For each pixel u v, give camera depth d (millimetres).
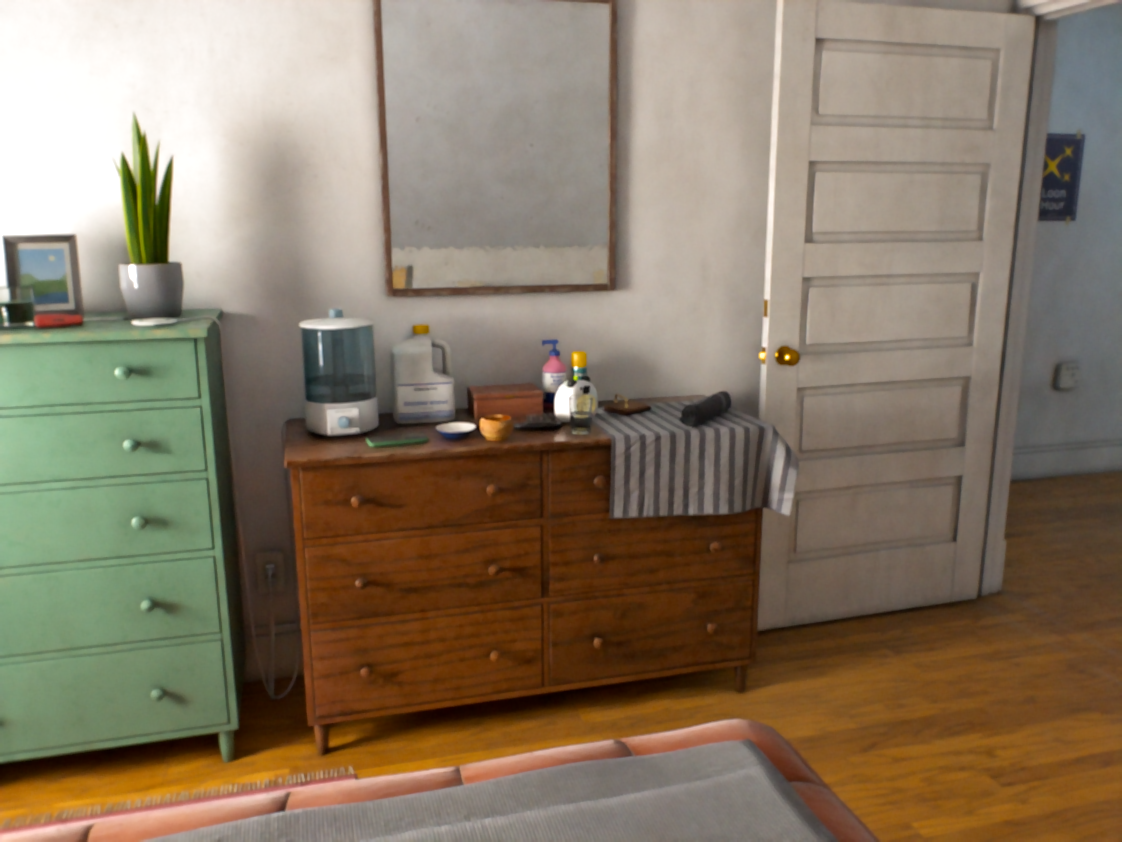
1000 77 3028
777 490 2635
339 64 2593
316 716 2443
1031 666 2965
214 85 2521
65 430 2168
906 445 3232
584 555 2551
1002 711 2700
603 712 2700
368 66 2614
